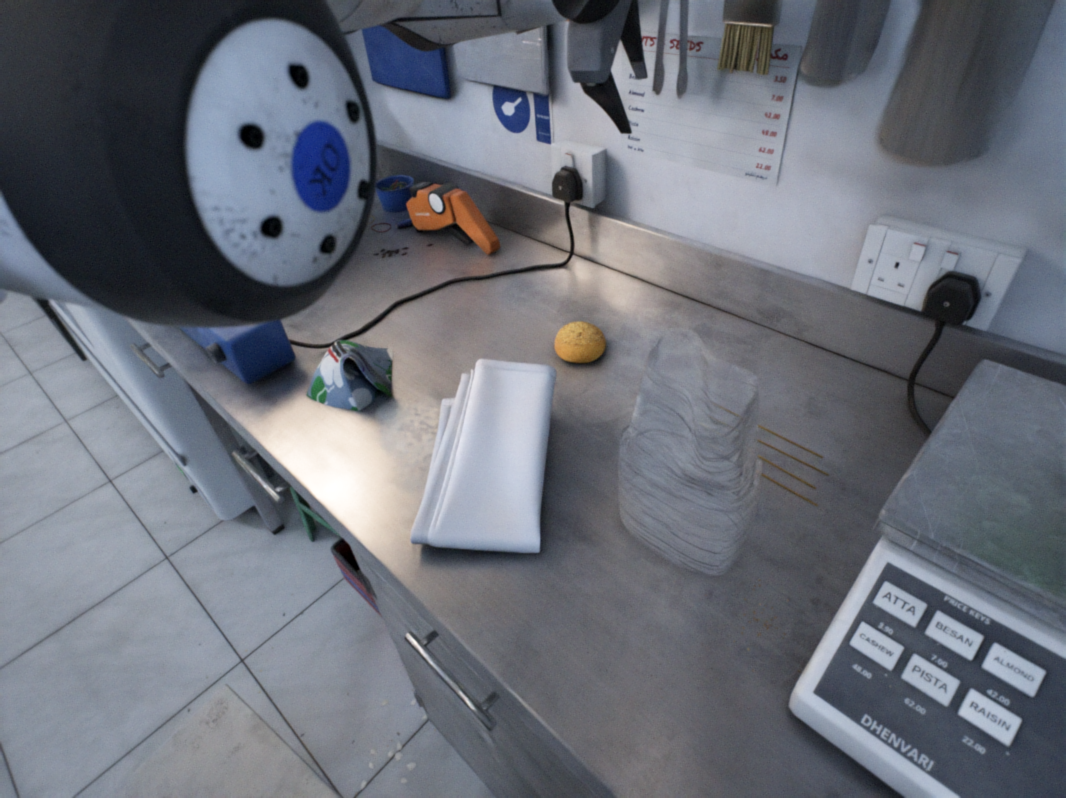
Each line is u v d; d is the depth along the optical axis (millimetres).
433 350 905
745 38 694
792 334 863
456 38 506
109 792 1292
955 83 568
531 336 914
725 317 914
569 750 486
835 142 717
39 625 1604
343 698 1400
